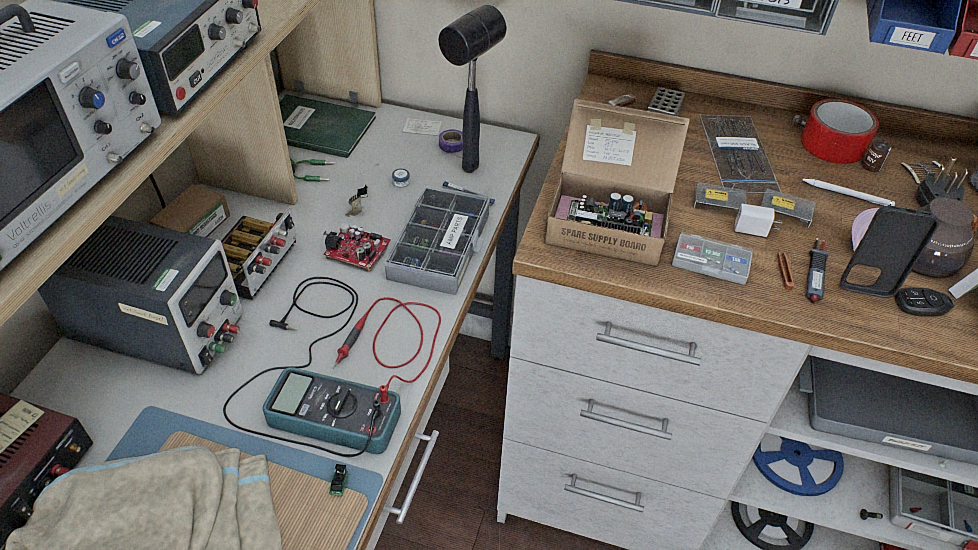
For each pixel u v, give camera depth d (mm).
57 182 824
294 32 1581
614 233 1096
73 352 1177
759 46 1362
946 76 1303
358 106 1659
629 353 1201
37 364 1159
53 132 808
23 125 769
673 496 1453
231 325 1176
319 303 1262
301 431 1076
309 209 1422
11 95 742
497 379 2073
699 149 1322
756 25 1337
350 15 1512
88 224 867
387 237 1376
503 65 1543
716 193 1216
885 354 1035
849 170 1294
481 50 1292
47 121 797
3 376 1146
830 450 1511
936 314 1066
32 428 1001
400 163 1526
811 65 1358
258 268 1210
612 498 1464
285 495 1017
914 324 1057
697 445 1317
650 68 1436
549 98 1565
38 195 806
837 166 1301
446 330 1230
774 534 1665
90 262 1076
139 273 1073
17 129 763
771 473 1471
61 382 1138
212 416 1105
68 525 934
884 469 1499
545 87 1550
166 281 1055
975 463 1231
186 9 996
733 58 1391
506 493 1639
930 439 1265
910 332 1047
